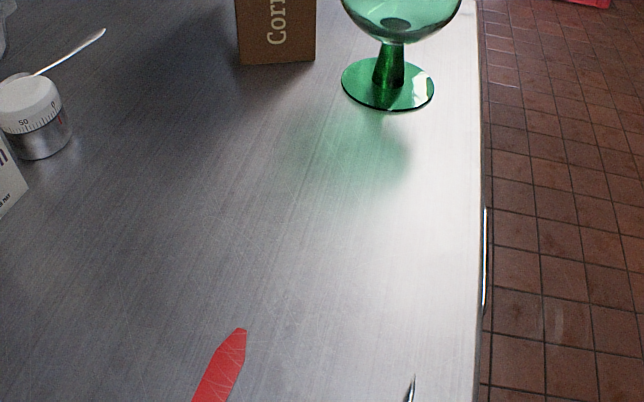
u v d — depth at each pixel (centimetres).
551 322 130.4
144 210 38.0
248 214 37.9
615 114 199.0
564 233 152.5
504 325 130.1
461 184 40.4
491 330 129.3
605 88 213.1
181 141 43.6
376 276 34.2
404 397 28.2
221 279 33.8
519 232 152.7
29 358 29.1
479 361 30.0
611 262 144.4
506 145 181.8
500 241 150.2
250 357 29.9
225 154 42.5
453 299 32.9
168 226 36.9
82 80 50.6
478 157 42.8
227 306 32.4
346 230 36.9
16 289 32.6
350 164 41.8
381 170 41.4
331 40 56.2
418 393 28.4
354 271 34.4
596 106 202.5
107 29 58.6
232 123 45.4
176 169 41.2
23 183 38.7
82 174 40.7
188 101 47.8
